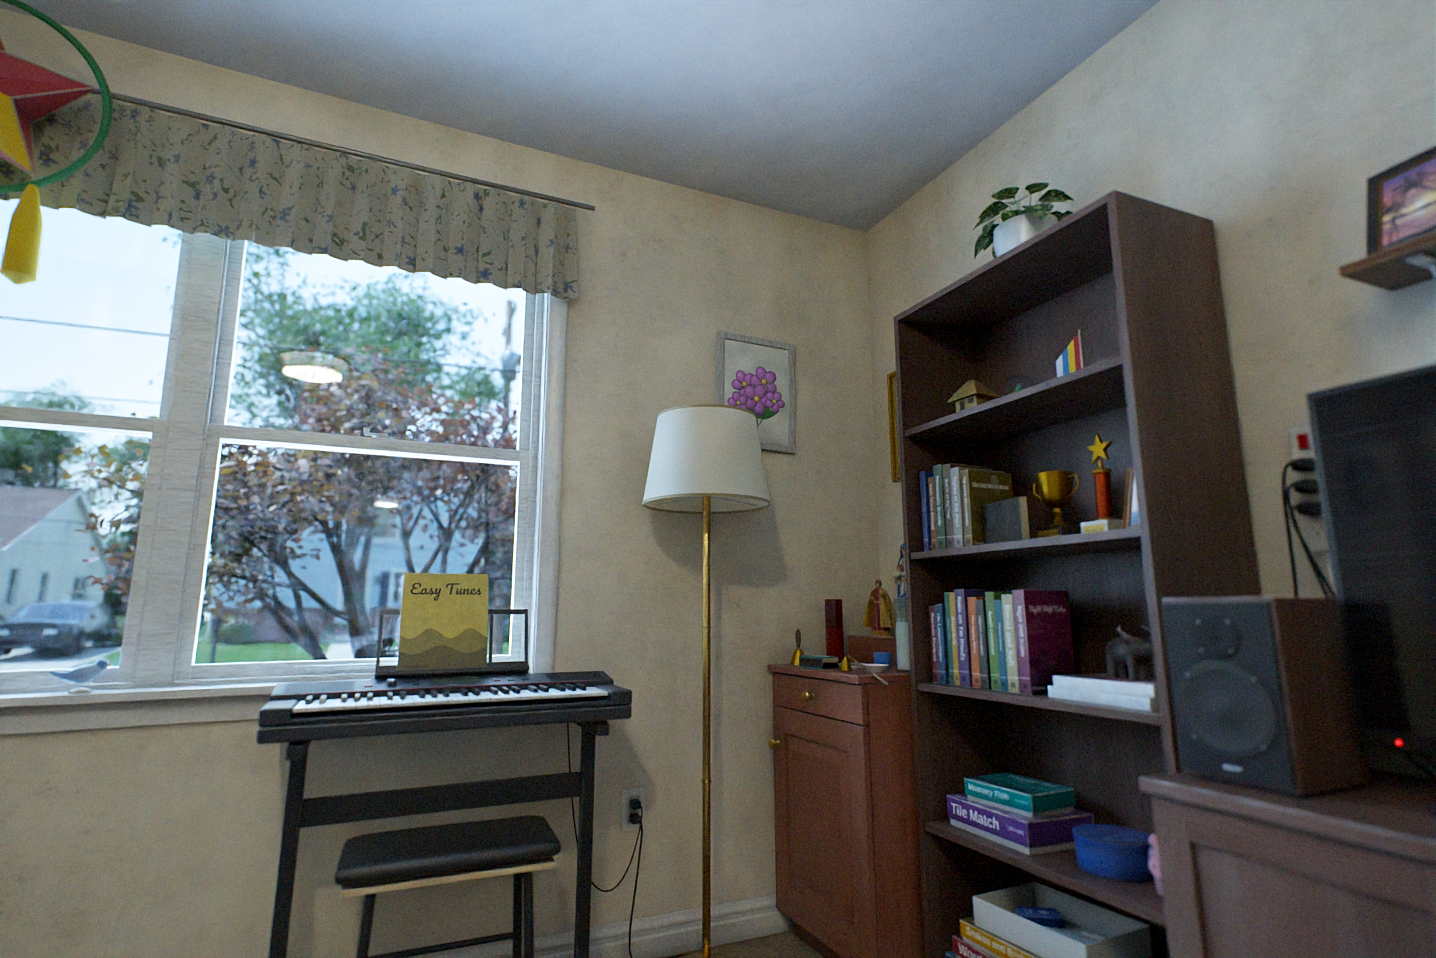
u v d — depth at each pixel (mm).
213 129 1989
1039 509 2012
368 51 1999
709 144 2381
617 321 2426
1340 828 987
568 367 2331
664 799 2236
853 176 2556
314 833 1864
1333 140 1484
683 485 2042
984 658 1822
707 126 2294
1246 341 1599
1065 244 1726
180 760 1780
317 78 2100
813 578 2574
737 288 2638
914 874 1953
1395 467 1154
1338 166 1473
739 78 2091
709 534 2186
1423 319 1336
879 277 2825
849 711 2022
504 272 2252
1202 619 1228
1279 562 1511
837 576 2616
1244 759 1161
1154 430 1467
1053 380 1646
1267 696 1138
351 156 2165
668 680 2300
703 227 2621
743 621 2438
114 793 1723
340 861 1579
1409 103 1381
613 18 1884
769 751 2401
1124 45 1929
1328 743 1155
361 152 2122
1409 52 1388
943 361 2211
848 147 2399
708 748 2078
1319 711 1158
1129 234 1534
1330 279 1468
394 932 1900
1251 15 1647
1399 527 1145
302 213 2033
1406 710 1124
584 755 1927
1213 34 1720
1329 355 1459
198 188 1958
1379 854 960
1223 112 1683
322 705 1620
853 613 2618
